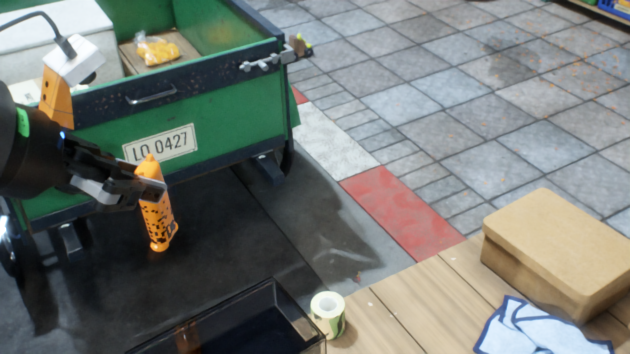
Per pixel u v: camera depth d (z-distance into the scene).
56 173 0.497
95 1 2.439
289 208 2.371
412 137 2.731
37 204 1.631
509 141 2.688
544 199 1.040
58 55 0.501
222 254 2.186
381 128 2.794
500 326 0.934
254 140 1.888
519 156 2.610
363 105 2.952
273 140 1.918
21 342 1.910
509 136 2.718
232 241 2.237
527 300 0.987
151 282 2.090
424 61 3.284
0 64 2.016
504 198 2.391
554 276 0.909
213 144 1.818
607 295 0.935
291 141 1.987
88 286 2.083
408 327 0.950
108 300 2.033
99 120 1.589
